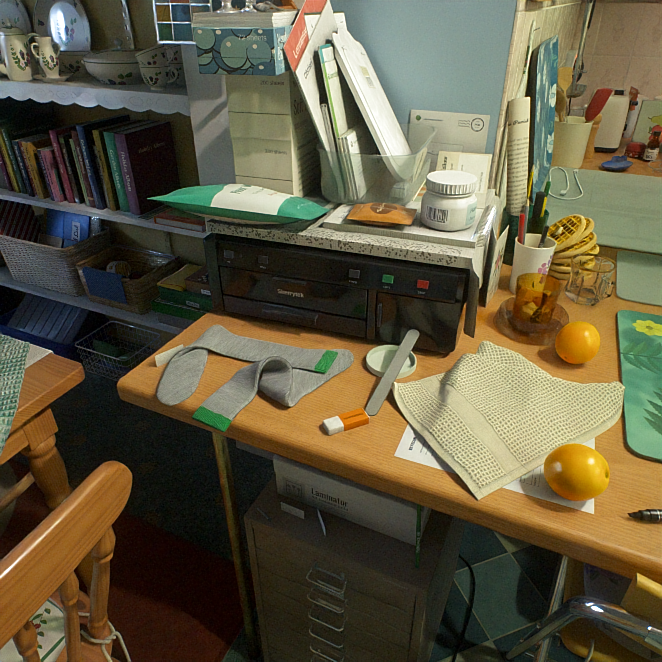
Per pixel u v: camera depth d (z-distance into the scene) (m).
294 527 0.969
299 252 0.870
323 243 0.859
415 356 0.853
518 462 0.667
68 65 1.720
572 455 0.596
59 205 1.872
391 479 0.660
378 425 0.733
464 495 0.630
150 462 1.906
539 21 1.206
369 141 1.028
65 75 1.688
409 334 0.844
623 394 0.756
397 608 0.930
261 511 0.996
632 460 0.676
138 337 2.528
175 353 0.865
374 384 0.810
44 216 2.307
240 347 0.884
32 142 1.843
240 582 1.167
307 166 0.992
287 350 0.876
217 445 0.946
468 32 0.994
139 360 2.278
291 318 0.910
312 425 0.734
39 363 1.114
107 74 1.555
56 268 2.095
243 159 0.954
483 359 0.793
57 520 0.635
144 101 1.475
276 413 0.755
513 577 1.524
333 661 1.064
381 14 1.042
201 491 1.793
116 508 0.735
